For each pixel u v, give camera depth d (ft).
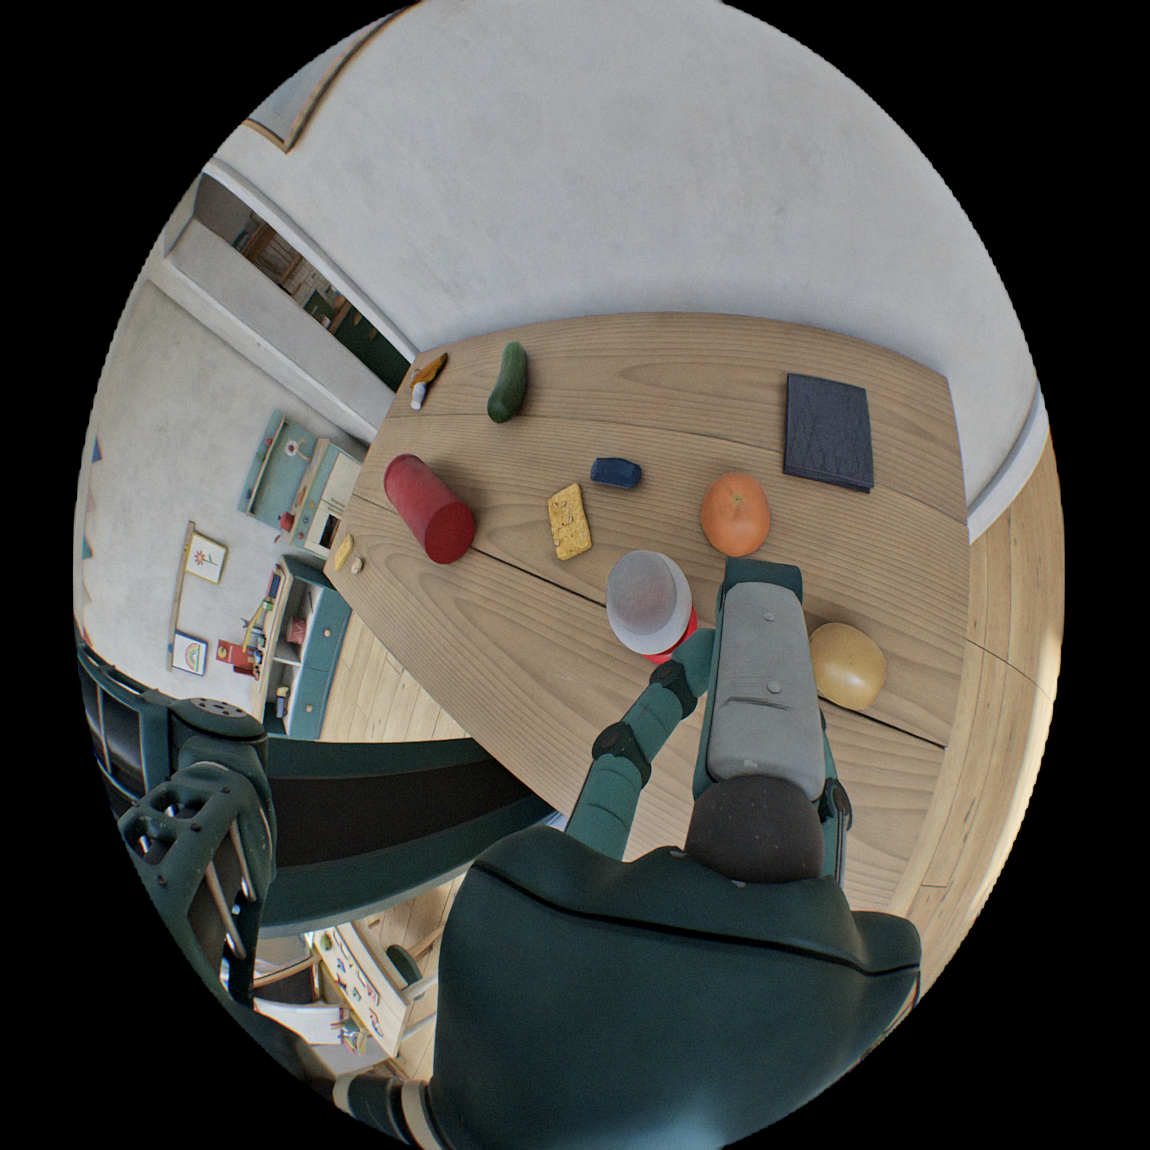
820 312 0.904
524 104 0.622
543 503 1.291
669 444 1.101
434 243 1.378
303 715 5.724
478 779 2.088
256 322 2.771
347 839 1.071
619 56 0.381
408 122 0.674
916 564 0.624
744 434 0.980
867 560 0.711
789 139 0.415
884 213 0.384
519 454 1.433
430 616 1.435
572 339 1.497
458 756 2.100
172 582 3.438
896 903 1.379
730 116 0.456
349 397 4.562
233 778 0.309
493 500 1.431
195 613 4.040
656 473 1.096
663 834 0.795
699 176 0.713
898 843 0.459
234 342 3.357
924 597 0.593
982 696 1.430
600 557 1.114
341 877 0.918
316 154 0.700
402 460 1.496
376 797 1.363
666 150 0.673
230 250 1.804
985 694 1.403
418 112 0.632
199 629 4.155
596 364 1.370
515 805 2.178
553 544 1.217
